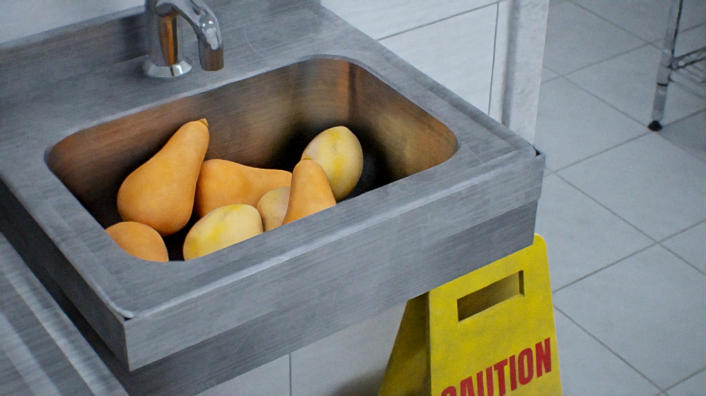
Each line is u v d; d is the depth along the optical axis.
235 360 0.968
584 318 2.240
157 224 1.093
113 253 0.944
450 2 1.429
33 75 1.141
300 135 1.240
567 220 2.488
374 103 1.194
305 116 1.233
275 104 1.208
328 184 1.101
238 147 1.203
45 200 1.000
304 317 0.991
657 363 2.144
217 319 0.931
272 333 0.978
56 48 1.142
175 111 1.145
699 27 3.193
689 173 2.633
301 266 0.957
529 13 1.495
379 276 1.020
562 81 2.953
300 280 0.964
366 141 1.221
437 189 1.017
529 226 1.108
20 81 1.136
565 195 2.561
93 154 1.113
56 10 1.140
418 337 1.509
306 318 0.992
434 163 1.138
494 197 1.055
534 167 1.067
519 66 1.531
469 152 1.067
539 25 1.518
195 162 1.128
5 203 1.043
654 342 2.188
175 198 1.093
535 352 1.543
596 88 2.927
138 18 1.177
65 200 1.001
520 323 1.512
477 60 1.502
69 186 1.103
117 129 1.117
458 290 1.435
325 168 1.180
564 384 2.098
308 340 1.007
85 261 0.933
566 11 3.260
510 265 1.471
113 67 1.183
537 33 1.522
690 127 2.787
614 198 2.554
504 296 1.572
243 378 1.533
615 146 2.721
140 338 0.895
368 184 1.235
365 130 1.218
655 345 2.182
